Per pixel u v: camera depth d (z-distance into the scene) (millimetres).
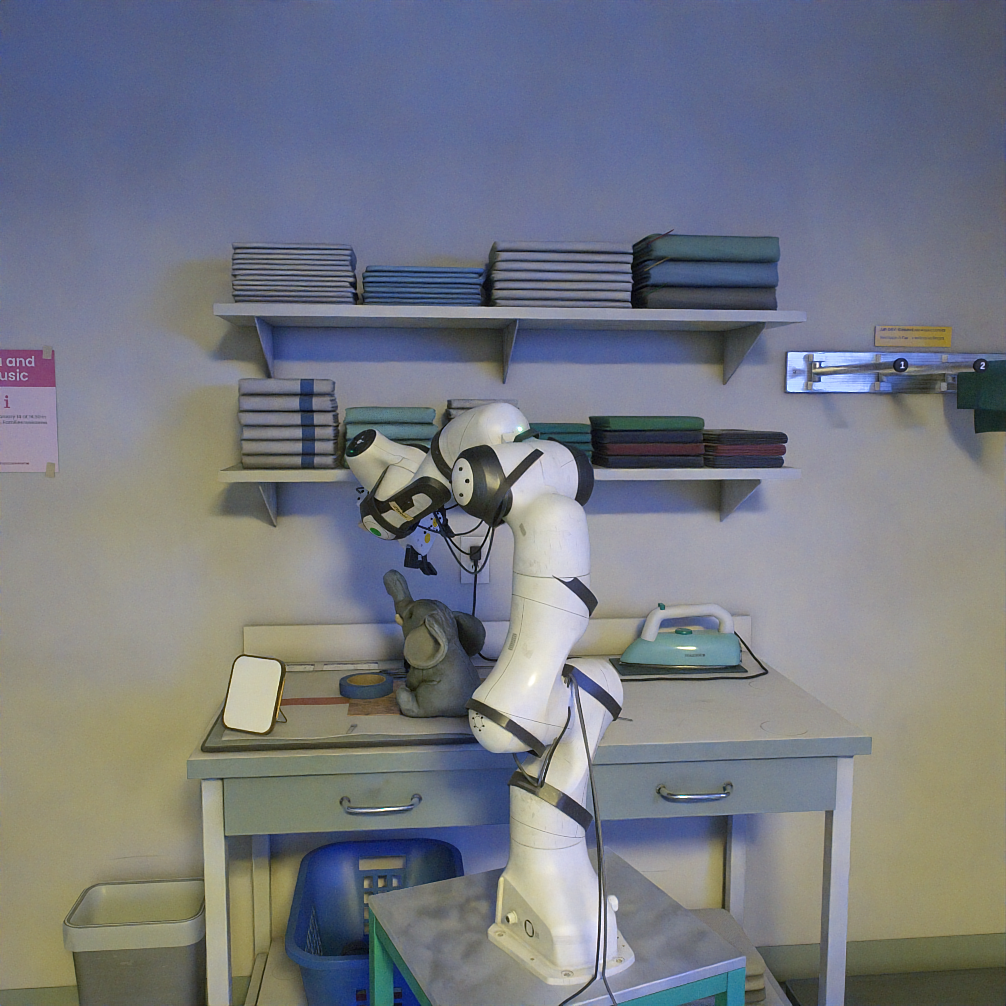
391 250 2319
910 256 2452
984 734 2604
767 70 2368
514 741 1324
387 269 2070
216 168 2259
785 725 1915
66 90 2209
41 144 2215
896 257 2449
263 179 2273
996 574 2562
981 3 2406
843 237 2429
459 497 1401
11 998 2400
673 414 2429
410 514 1663
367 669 2269
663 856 2544
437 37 2281
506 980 1311
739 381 2439
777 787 1858
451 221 2327
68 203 2234
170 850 2408
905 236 2446
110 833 2388
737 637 2316
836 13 2372
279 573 2368
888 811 2598
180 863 2414
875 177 2423
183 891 2369
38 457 2281
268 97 2256
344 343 2329
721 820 2551
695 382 2427
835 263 2434
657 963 1352
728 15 2346
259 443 2093
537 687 1337
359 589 2392
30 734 2344
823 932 1945
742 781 1850
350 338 2329
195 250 2273
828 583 2516
